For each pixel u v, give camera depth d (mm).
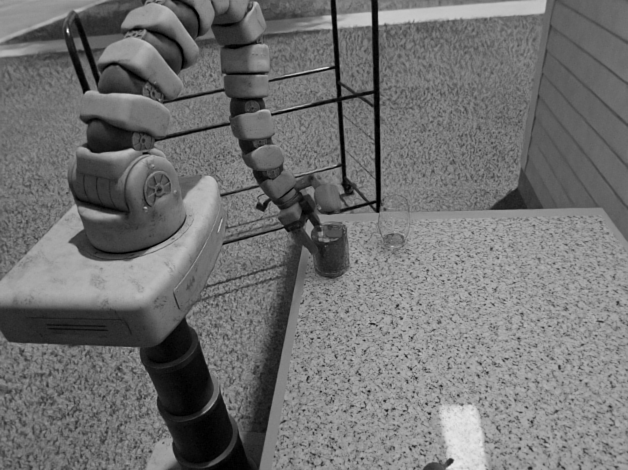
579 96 1939
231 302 2268
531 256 1188
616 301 1035
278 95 4694
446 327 1025
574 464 757
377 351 990
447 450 800
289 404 906
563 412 834
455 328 1020
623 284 1075
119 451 1685
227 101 4705
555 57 2211
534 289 1092
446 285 1133
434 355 967
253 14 927
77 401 1883
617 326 978
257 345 2035
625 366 897
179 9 748
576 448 778
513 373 912
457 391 892
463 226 1321
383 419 860
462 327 1020
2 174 3792
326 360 984
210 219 831
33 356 2110
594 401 845
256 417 1726
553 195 2251
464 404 868
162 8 723
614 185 1648
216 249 852
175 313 722
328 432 850
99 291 675
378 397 899
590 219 1289
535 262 1168
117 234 723
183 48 756
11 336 723
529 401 859
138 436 1728
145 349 937
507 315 1035
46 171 3730
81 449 1694
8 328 713
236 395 1835
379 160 2356
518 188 2847
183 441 1069
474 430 824
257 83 972
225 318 2190
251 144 1015
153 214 729
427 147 3427
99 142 697
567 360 923
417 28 6333
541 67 2373
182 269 726
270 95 4683
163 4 740
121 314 662
